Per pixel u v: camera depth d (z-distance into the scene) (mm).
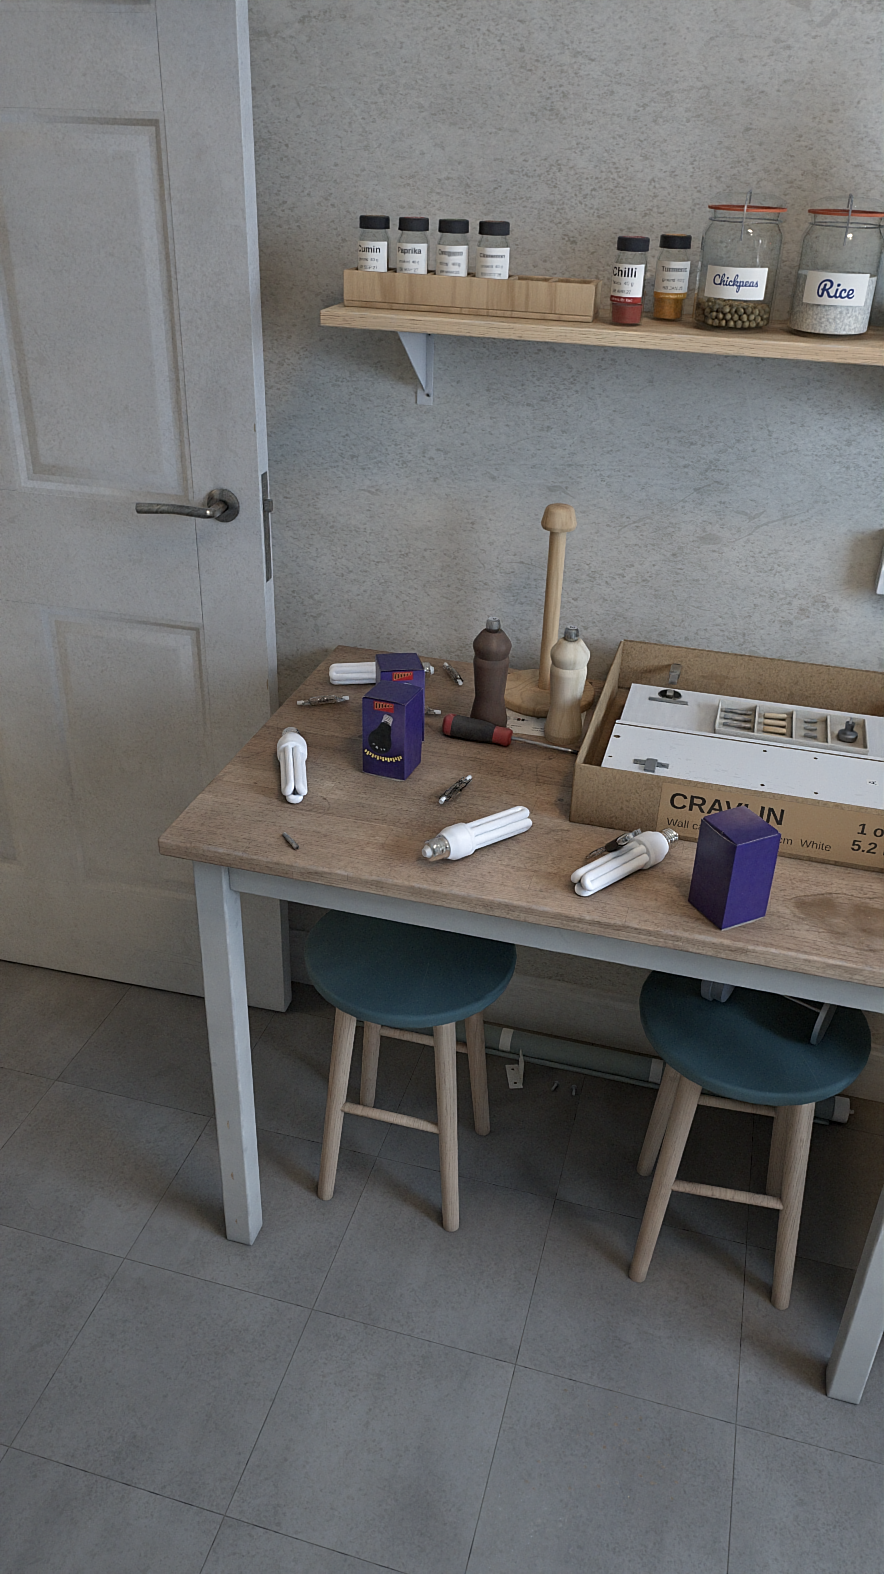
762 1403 1602
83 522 1859
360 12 1530
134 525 1840
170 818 2106
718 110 1473
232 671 1925
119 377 1730
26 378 1767
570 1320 1705
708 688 1783
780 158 1480
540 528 1793
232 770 1574
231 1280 1749
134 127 1564
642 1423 1572
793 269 1534
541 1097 2097
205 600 1873
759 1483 1506
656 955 1355
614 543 1772
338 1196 1891
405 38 1530
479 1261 1790
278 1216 1853
